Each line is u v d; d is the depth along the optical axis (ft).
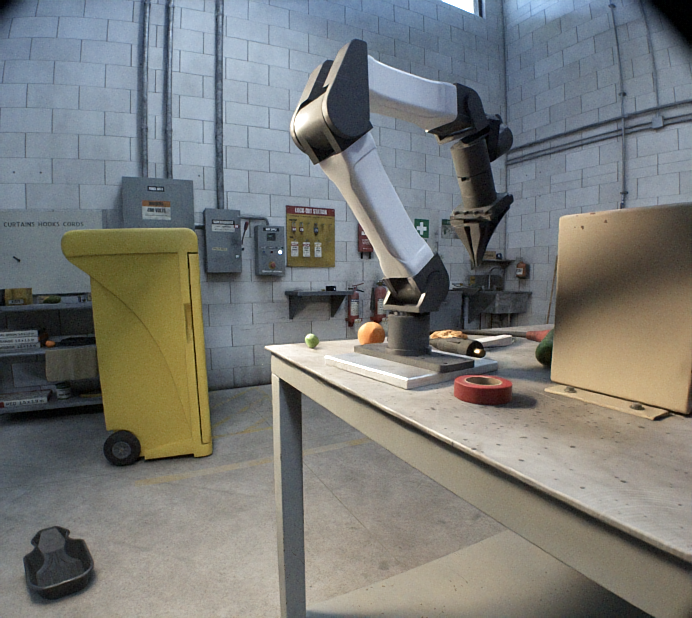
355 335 14.258
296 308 12.586
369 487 6.490
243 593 4.172
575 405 1.383
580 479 0.856
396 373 1.707
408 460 1.358
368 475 6.897
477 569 3.517
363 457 7.609
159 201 10.417
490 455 1.003
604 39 11.852
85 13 9.415
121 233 6.663
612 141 12.293
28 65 9.051
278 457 2.739
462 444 1.077
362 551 4.900
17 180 9.404
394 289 2.012
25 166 9.439
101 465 7.172
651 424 1.162
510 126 16.003
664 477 0.831
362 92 1.531
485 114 2.152
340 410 1.810
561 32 13.274
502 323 17.327
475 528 5.306
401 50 13.643
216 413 10.208
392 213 1.771
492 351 2.483
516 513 0.952
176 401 7.425
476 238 2.229
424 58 14.101
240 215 12.025
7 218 9.312
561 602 3.023
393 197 1.764
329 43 12.488
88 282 10.361
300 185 12.708
